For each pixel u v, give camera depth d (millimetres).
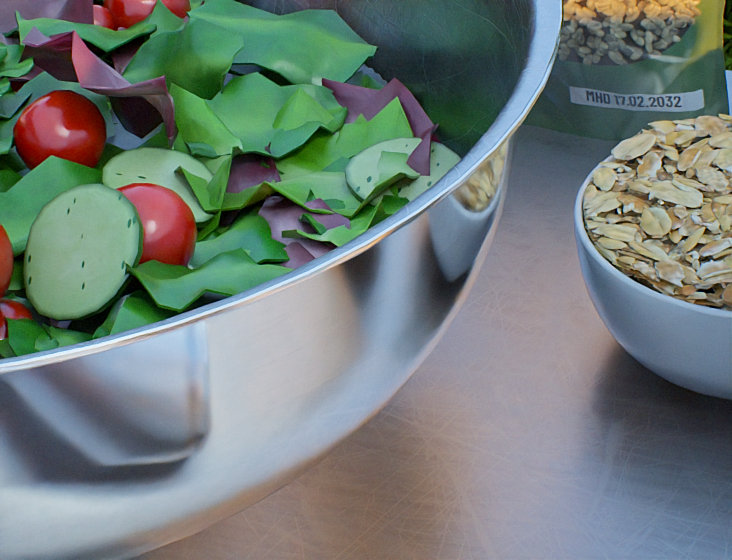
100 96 704
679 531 624
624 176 687
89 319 616
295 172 664
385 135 667
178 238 608
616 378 687
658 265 641
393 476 651
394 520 634
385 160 653
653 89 791
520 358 698
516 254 749
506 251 751
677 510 632
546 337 707
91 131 662
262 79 686
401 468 654
